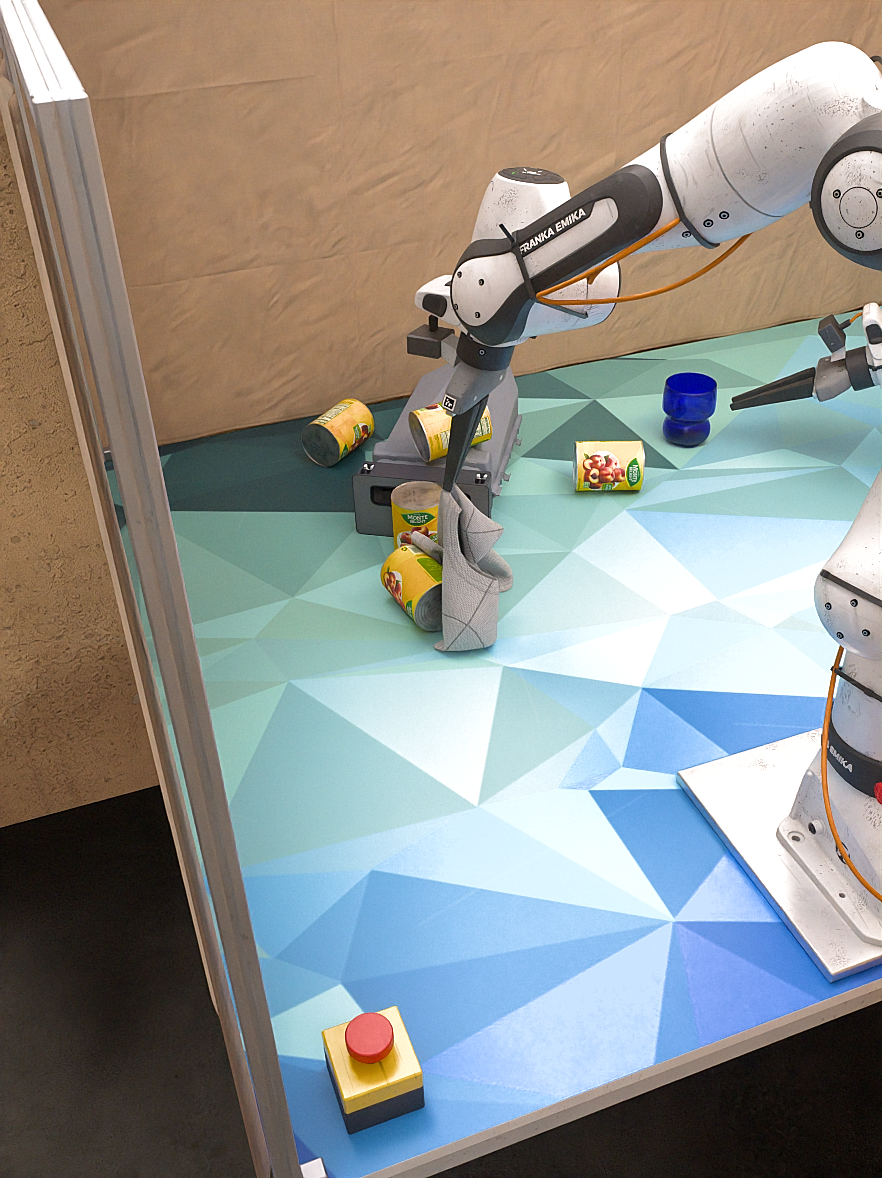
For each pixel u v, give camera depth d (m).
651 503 1.733
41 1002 2.091
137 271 1.761
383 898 1.145
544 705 1.371
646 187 0.945
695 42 1.876
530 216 1.147
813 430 1.903
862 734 1.063
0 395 1.931
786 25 1.917
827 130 0.853
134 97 1.623
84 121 0.427
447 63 1.757
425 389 1.818
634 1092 1.027
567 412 1.981
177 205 1.727
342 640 1.484
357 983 1.066
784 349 2.163
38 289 1.858
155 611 0.557
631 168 0.956
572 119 1.875
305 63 1.683
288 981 1.070
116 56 1.589
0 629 2.175
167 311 1.808
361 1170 0.924
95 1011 2.072
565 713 1.358
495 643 1.470
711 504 1.726
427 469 1.640
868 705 1.043
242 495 1.787
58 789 2.435
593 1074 0.985
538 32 1.777
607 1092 0.988
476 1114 0.959
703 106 1.946
